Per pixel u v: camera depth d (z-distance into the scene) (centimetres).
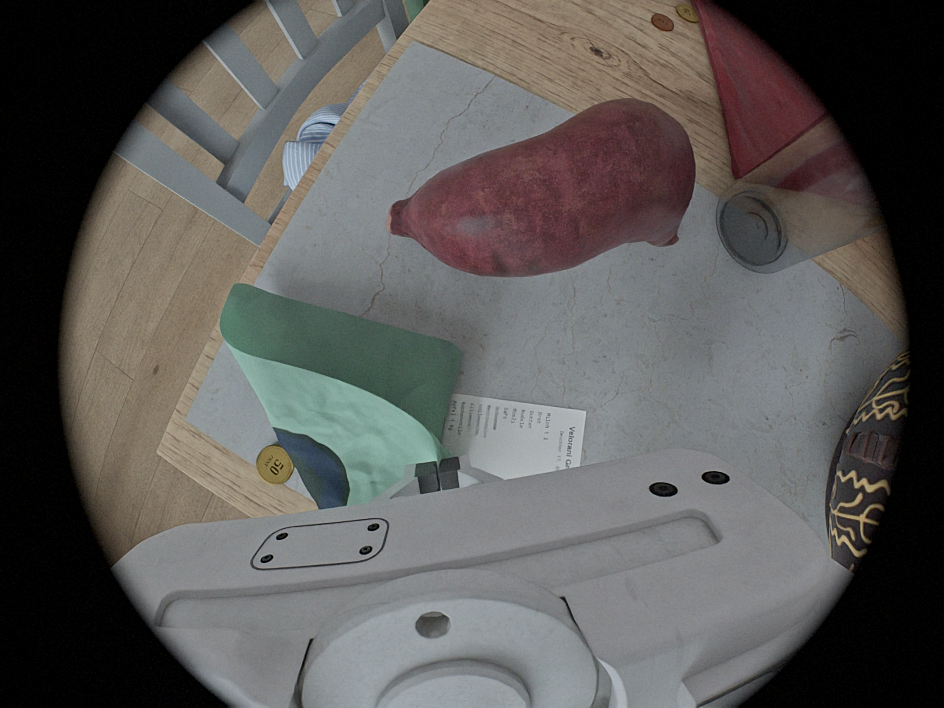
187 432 21.5
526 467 21.9
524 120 23.1
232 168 40.2
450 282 22.4
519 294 22.5
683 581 7.2
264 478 21.2
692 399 22.5
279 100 41.1
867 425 17.6
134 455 93.1
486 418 22.0
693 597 6.7
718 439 22.4
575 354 22.4
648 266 22.8
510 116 23.1
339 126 22.9
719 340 22.7
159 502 92.6
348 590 8.5
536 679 6.7
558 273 22.6
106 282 95.3
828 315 23.1
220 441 21.5
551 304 22.5
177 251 96.5
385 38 50.5
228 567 9.1
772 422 22.6
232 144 39.5
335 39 42.2
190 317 95.7
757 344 22.8
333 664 6.1
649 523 9.6
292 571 8.9
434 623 6.6
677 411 22.4
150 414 93.9
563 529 9.6
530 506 10.8
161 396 94.3
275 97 40.8
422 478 15.7
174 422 21.5
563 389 22.3
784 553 7.3
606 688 7.2
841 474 18.7
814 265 23.2
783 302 23.0
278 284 22.1
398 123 22.8
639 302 22.7
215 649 5.3
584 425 22.2
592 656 6.8
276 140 44.2
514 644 6.5
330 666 6.1
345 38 43.4
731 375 22.6
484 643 6.4
